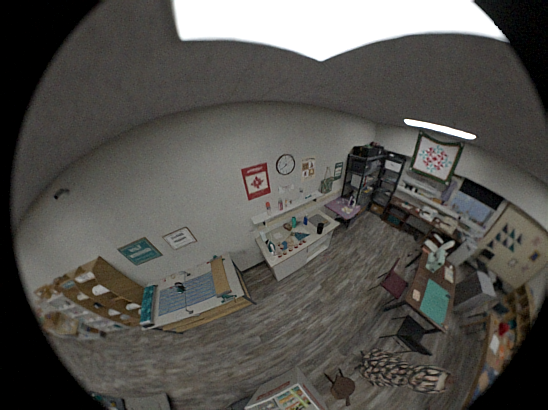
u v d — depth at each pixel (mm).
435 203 1835
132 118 364
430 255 1190
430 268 1043
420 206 2315
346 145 2143
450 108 311
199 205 1212
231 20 100
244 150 1232
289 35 184
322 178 2183
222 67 319
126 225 724
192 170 1013
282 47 242
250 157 1310
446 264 990
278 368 823
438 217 1886
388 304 1342
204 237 1415
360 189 2373
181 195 1043
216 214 1386
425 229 2272
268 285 2010
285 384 466
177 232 1150
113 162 477
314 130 1587
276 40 206
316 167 1965
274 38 196
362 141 2414
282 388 411
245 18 103
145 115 435
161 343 752
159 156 758
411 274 1637
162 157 780
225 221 1503
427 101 406
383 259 2127
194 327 1189
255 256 2180
